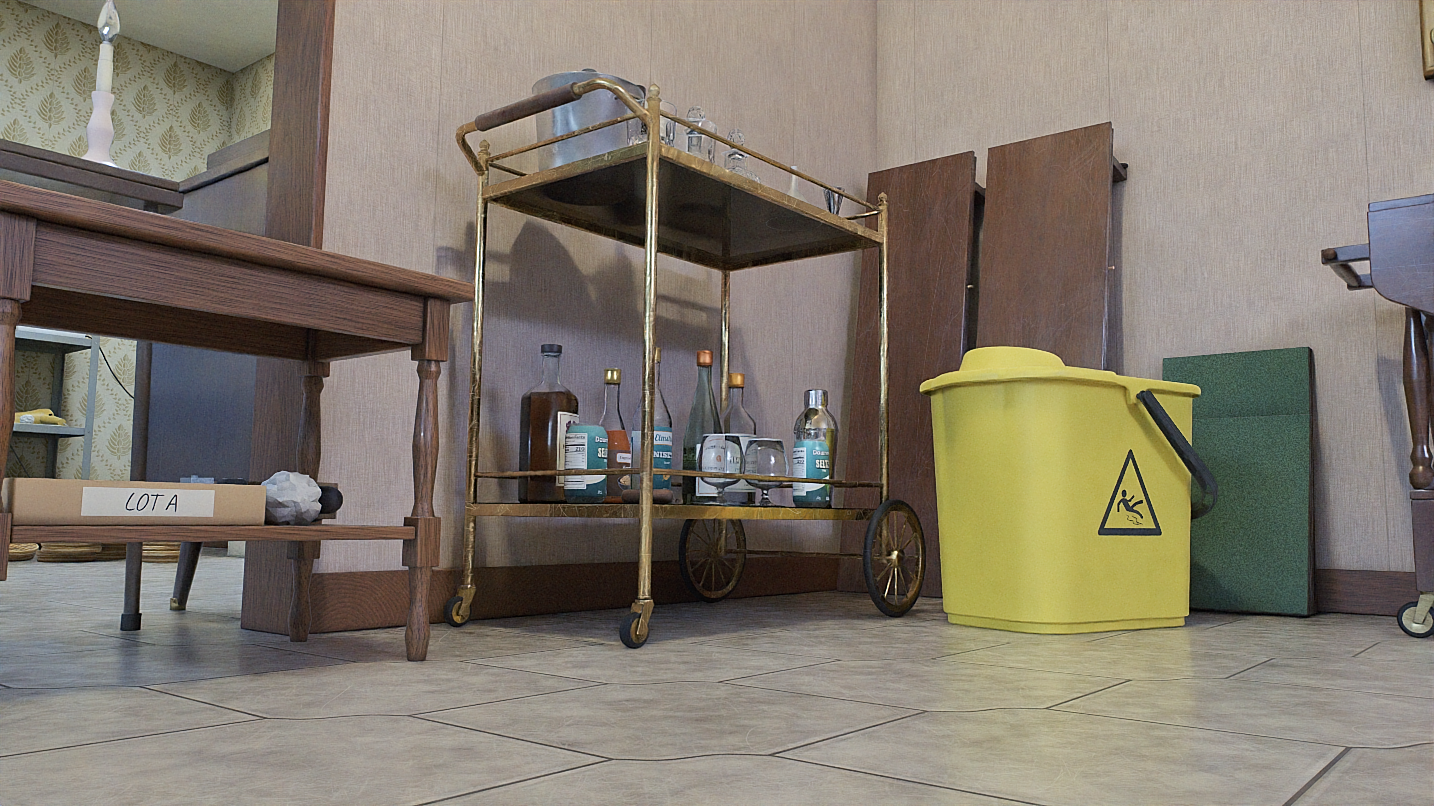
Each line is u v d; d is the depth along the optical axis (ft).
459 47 6.165
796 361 8.648
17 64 15.620
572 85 5.114
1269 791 2.391
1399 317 7.150
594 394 6.848
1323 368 7.406
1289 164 7.663
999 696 3.633
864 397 8.944
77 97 16.229
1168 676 4.155
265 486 3.903
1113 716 3.287
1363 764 2.673
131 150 16.797
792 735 2.940
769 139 8.536
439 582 5.795
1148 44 8.383
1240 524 7.218
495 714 3.192
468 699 3.444
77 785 2.313
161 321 4.497
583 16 6.972
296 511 4.089
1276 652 4.973
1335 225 7.441
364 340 4.755
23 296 3.274
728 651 4.754
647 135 5.111
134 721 3.018
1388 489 7.098
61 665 4.076
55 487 3.361
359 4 5.663
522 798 2.253
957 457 6.053
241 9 15.879
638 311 7.217
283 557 5.205
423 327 4.441
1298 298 7.545
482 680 3.840
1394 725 3.198
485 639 5.092
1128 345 8.263
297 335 4.973
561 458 5.638
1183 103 8.171
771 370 8.371
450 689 3.635
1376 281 5.765
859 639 5.290
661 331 7.387
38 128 15.787
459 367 6.031
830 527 8.893
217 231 3.691
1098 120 8.579
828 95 9.269
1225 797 2.334
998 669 4.290
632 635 4.775
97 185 5.227
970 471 5.962
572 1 6.902
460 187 6.111
